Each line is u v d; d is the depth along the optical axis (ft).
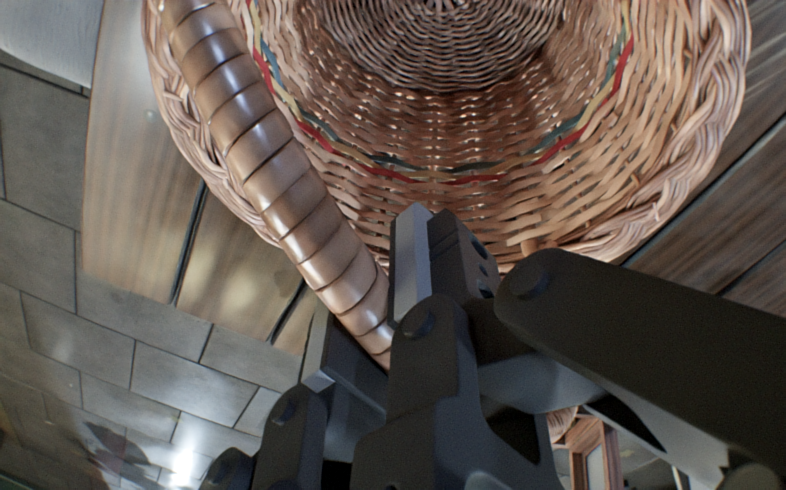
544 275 0.207
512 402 0.247
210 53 0.262
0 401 10.669
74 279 6.404
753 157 1.241
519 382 0.232
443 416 0.186
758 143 1.216
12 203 5.442
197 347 7.180
